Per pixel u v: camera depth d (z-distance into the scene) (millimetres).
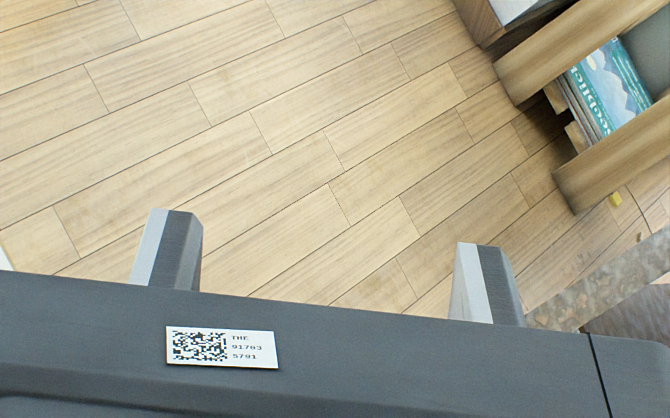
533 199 3152
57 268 2094
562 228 3194
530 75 3223
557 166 3288
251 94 2582
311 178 2613
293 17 2769
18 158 2121
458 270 282
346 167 2703
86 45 2322
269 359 209
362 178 2726
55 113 2212
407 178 2834
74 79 2271
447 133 3004
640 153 3166
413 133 2912
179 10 2528
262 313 220
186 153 2395
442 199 2894
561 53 3186
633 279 2678
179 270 259
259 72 2624
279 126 2605
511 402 208
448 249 2840
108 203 2220
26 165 2128
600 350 222
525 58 3219
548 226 3153
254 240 2433
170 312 217
